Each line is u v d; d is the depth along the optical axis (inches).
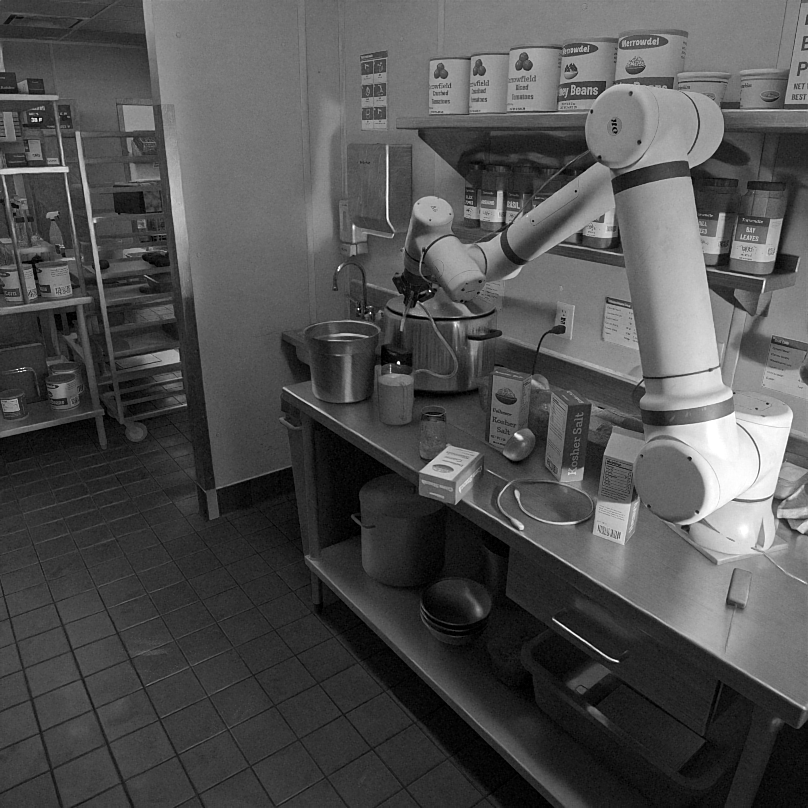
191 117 96.15
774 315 61.36
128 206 139.81
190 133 96.79
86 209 127.55
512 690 70.20
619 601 45.48
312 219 113.66
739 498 48.25
